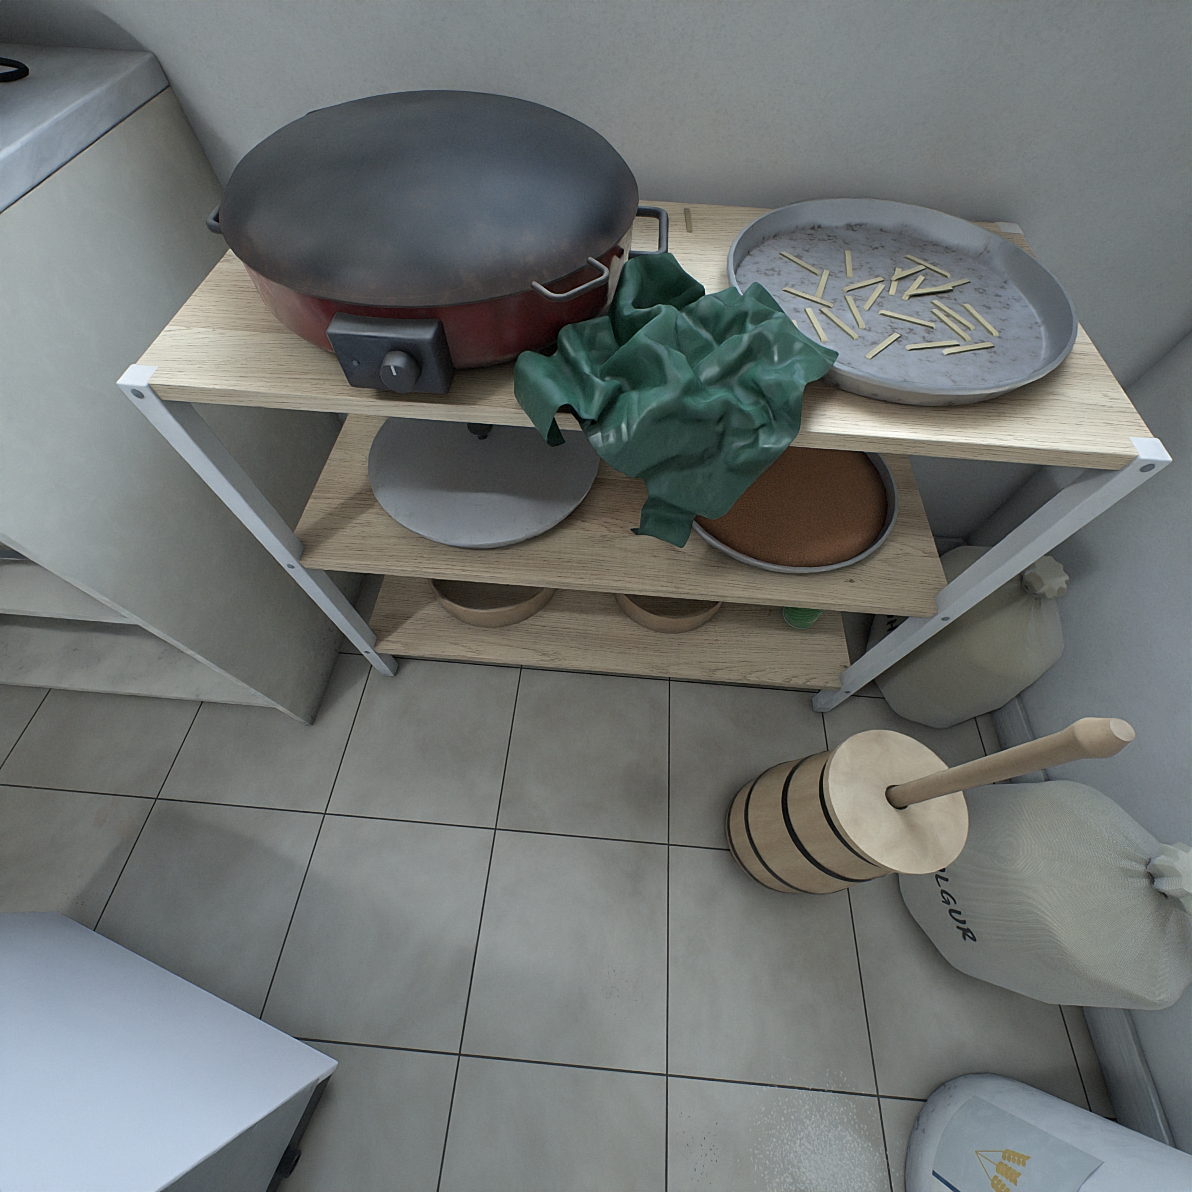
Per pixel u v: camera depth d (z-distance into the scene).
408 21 0.573
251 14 0.578
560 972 0.878
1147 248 0.704
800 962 0.892
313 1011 0.845
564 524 0.789
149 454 0.648
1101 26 0.536
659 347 0.448
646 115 0.626
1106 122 0.599
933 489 1.127
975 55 0.561
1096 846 0.659
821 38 0.560
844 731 1.096
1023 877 0.682
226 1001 0.849
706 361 0.485
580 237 0.437
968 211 0.684
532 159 0.454
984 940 0.749
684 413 0.452
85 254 0.553
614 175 0.482
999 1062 0.832
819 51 0.568
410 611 1.057
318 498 0.803
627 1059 0.823
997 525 1.159
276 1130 0.624
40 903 0.910
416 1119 0.783
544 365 0.450
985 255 0.611
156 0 0.575
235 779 1.021
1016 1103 0.712
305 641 1.025
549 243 0.424
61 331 0.536
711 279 0.593
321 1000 0.852
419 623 1.044
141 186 0.610
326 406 0.492
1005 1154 0.646
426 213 0.412
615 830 0.990
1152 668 0.811
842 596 0.736
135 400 0.499
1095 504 0.518
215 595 0.778
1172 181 0.641
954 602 0.696
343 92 0.630
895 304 0.571
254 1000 0.850
